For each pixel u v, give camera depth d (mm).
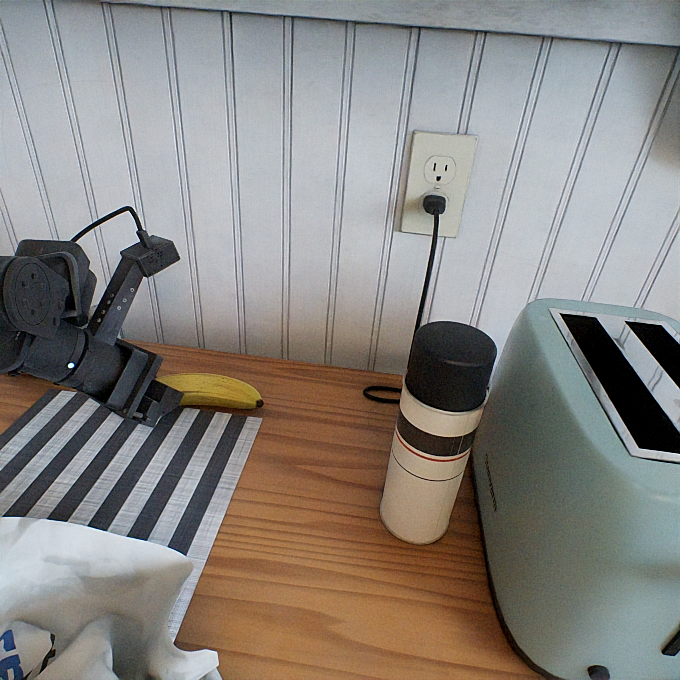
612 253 544
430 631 355
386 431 540
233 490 452
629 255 542
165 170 558
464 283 586
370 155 520
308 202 557
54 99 531
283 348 674
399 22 440
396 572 394
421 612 367
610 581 266
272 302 636
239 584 376
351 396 590
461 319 614
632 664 297
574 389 314
